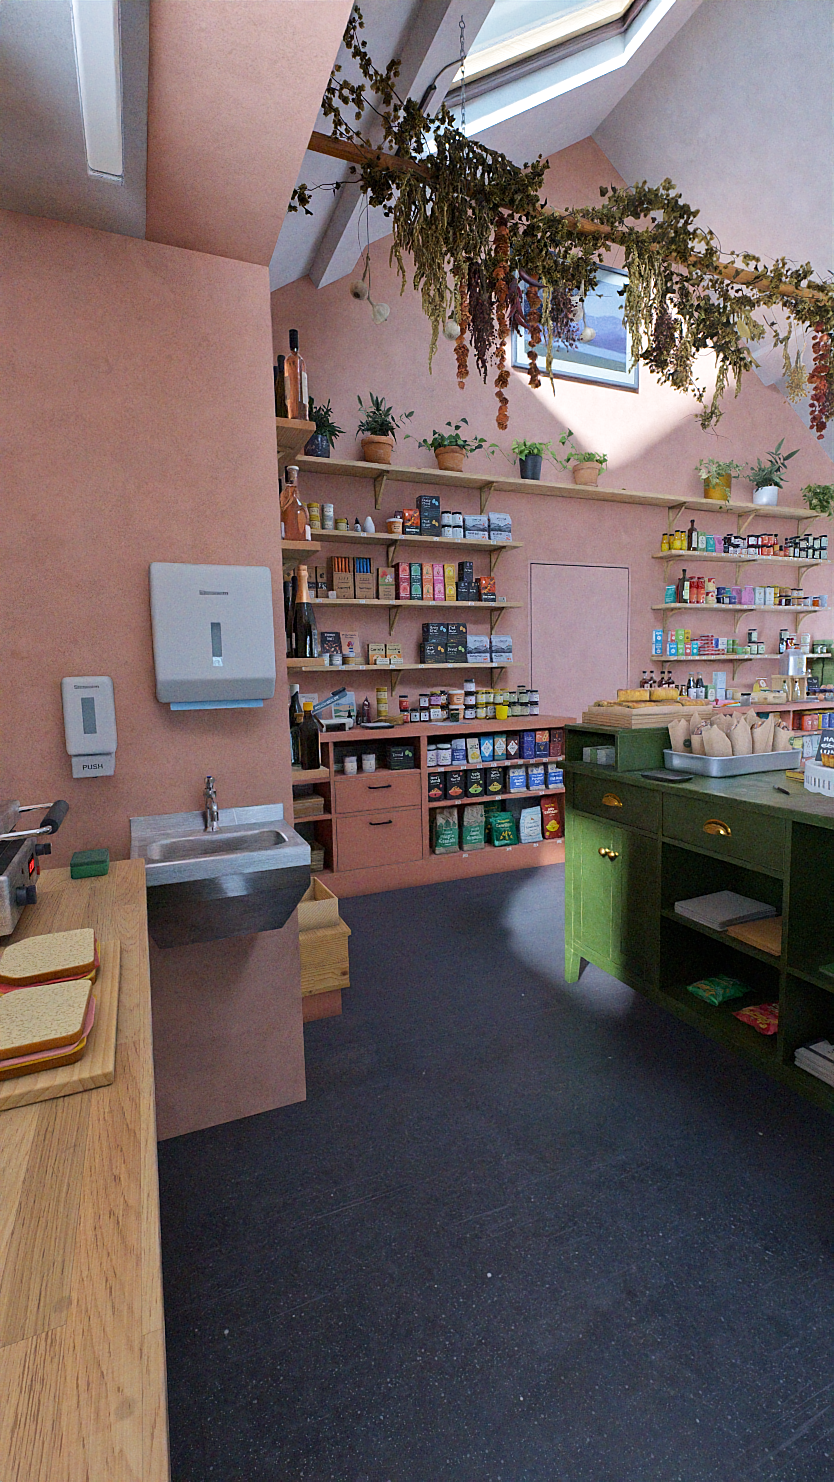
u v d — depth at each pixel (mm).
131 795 1712
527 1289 1364
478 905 3570
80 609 1626
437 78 2613
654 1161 1707
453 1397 1165
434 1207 1577
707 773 2183
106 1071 625
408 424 4243
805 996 1790
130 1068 654
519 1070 2104
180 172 1393
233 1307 1340
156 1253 444
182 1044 1823
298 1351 1250
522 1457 1075
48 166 1369
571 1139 1793
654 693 2486
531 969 2803
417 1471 1059
